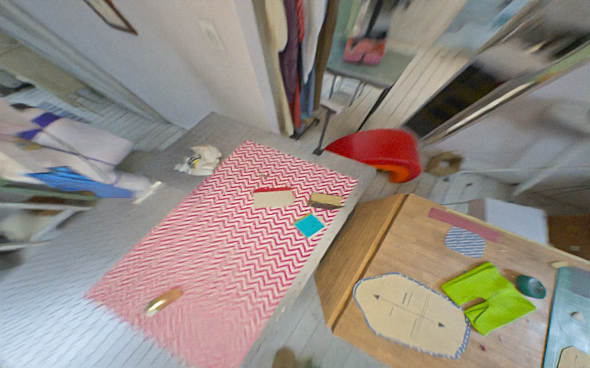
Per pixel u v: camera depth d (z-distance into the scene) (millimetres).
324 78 2228
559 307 481
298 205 671
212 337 508
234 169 737
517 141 1216
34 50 1317
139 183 646
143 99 1523
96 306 541
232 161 753
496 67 1029
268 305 540
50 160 423
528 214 984
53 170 229
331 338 1159
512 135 1191
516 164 1400
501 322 459
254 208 667
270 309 535
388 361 439
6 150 193
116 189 294
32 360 489
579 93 850
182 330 515
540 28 1918
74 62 1182
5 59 1296
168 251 605
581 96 857
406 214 593
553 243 1250
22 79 1576
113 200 683
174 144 796
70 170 236
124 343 504
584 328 462
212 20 467
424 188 1599
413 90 2131
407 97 2082
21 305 543
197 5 445
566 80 827
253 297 548
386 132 1137
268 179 717
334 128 1892
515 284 507
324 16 728
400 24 2347
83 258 597
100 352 496
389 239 560
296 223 631
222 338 507
